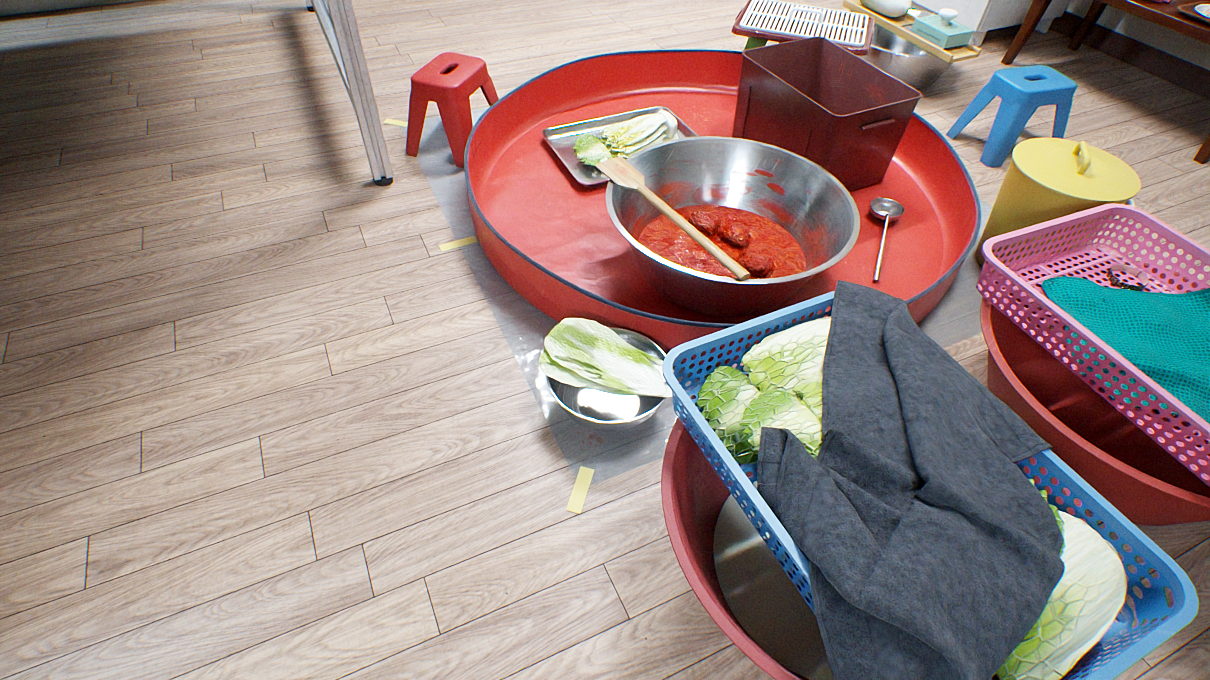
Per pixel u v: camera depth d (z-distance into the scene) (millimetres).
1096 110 2062
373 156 1580
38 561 955
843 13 1985
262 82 2008
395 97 1970
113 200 1567
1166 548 1028
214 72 2044
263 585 941
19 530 987
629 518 1034
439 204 1598
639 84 2030
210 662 869
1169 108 2089
